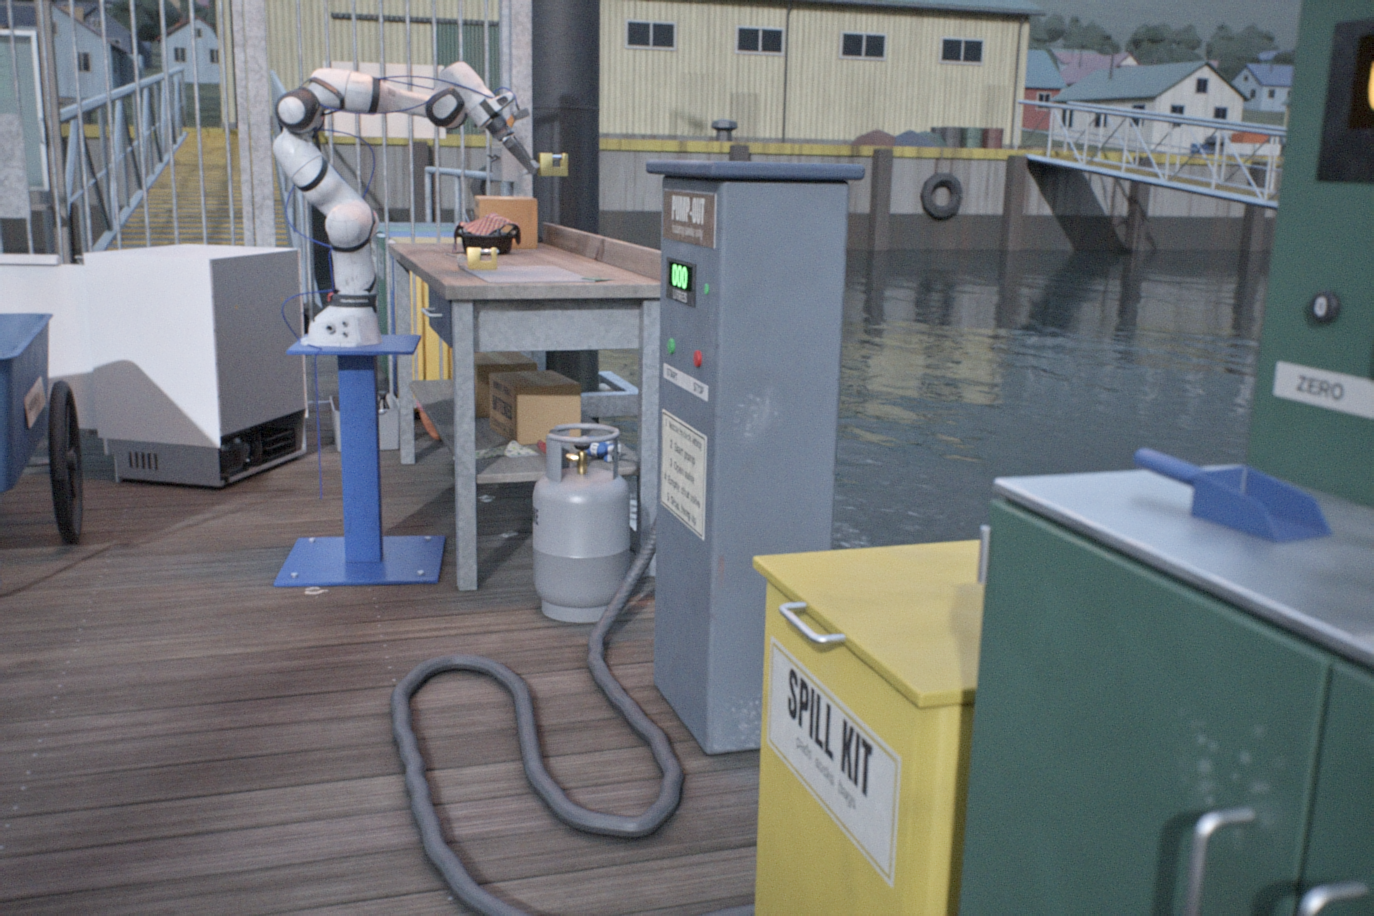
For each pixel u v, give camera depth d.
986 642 1.180
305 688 2.985
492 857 2.283
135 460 4.743
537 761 2.567
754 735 2.704
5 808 2.414
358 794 2.498
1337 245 1.119
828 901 1.685
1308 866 0.818
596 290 3.576
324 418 6.021
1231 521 1.020
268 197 5.486
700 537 2.644
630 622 3.458
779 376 2.545
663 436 2.861
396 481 4.892
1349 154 1.099
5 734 2.718
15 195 5.235
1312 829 0.813
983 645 1.186
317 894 2.157
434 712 2.871
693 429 2.654
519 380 4.093
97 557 3.904
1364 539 0.999
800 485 2.610
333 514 4.426
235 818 2.398
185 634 3.301
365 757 2.650
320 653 3.197
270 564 3.874
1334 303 1.117
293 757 2.643
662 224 2.800
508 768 2.618
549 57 6.687
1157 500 1.103
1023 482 1.156
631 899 2.163
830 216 2.504
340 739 2.729
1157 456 1.114
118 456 4.757
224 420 4.656
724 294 2.475
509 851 2.304
